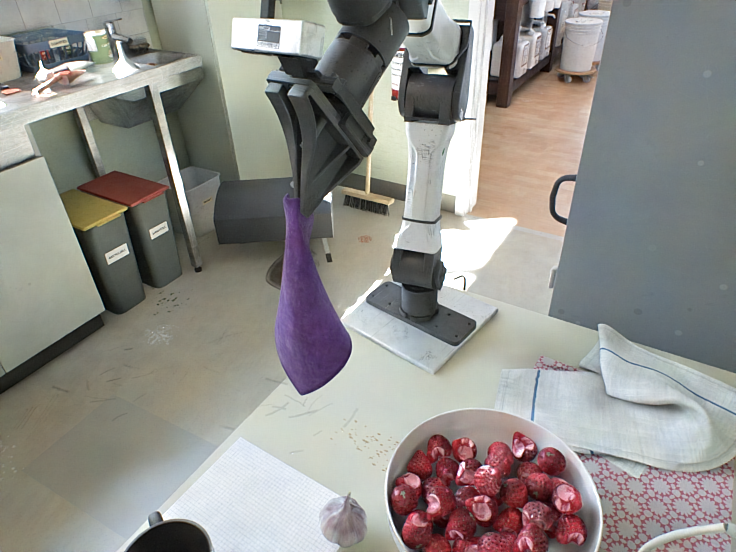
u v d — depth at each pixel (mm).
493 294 2211
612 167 832
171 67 2269
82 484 1544
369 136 502
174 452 1623
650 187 817
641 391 752
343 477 693
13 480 1565
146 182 2222
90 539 1407
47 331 1876
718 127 731
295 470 703
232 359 1952
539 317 941
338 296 2242
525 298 2180
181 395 1816
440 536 586
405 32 510
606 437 717
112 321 2163
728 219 782
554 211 972
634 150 803
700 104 729
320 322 543
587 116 3940
